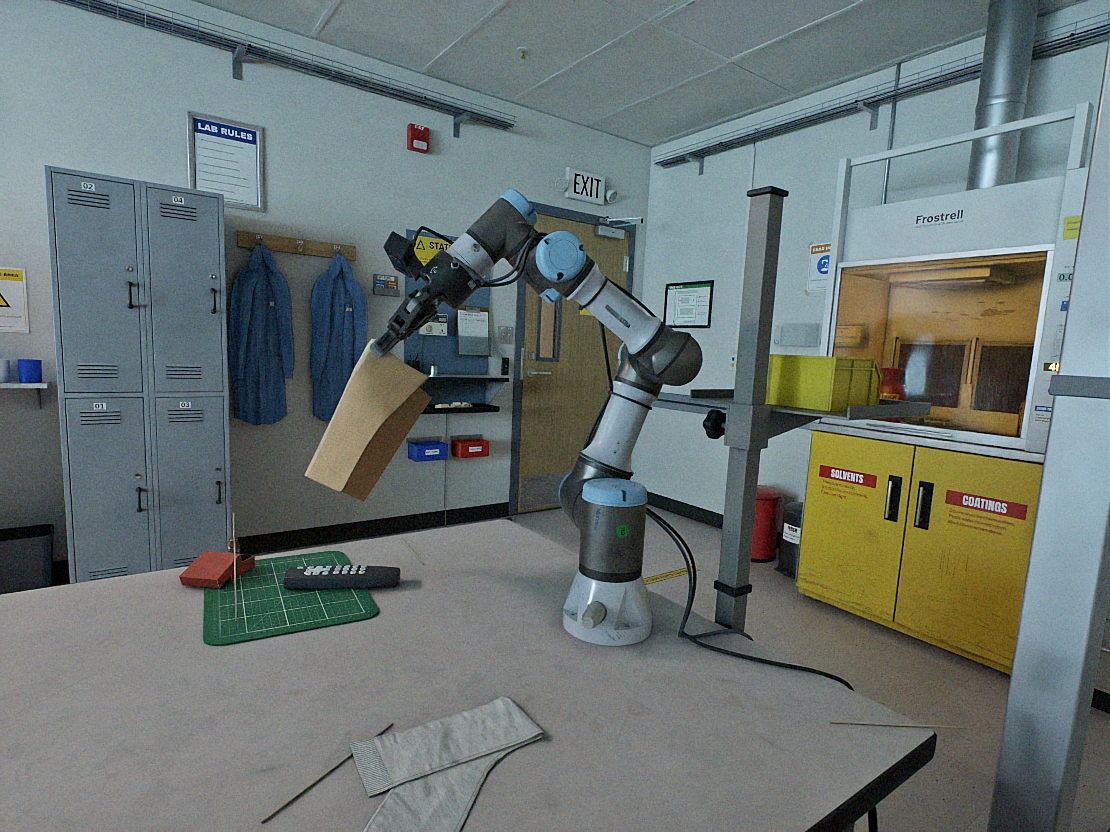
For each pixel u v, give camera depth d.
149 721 0.603
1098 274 0.553
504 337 4.053
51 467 2.760
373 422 0.803
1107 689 2.084
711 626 0.870
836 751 0.605
